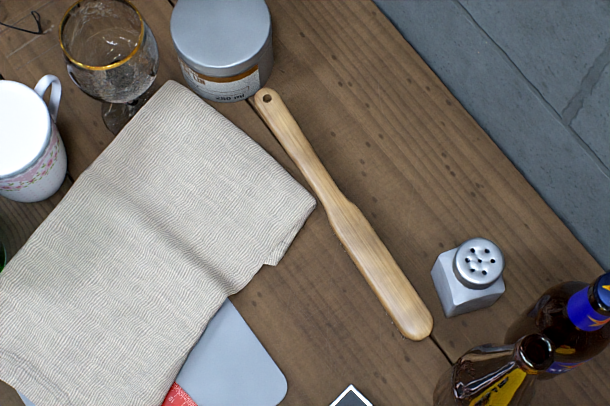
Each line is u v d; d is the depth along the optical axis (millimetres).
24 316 815
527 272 839
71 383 798
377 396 804
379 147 878
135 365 798
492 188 865
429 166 872
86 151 877
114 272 827
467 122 887
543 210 858
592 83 682
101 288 821
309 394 804
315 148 878
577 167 781
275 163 860
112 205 840
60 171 823
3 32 918
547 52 710
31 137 761
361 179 868
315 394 804
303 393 805
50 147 776
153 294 820
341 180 868
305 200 840
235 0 843
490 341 819
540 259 843
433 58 902
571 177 801
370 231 815
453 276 766
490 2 740
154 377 783
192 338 800
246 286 835
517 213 857
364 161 874
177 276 816
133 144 866
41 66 906
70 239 839
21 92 773
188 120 867
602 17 622
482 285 740
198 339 804
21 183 779
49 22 921
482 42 793
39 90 804
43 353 806
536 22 698
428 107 892
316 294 833
